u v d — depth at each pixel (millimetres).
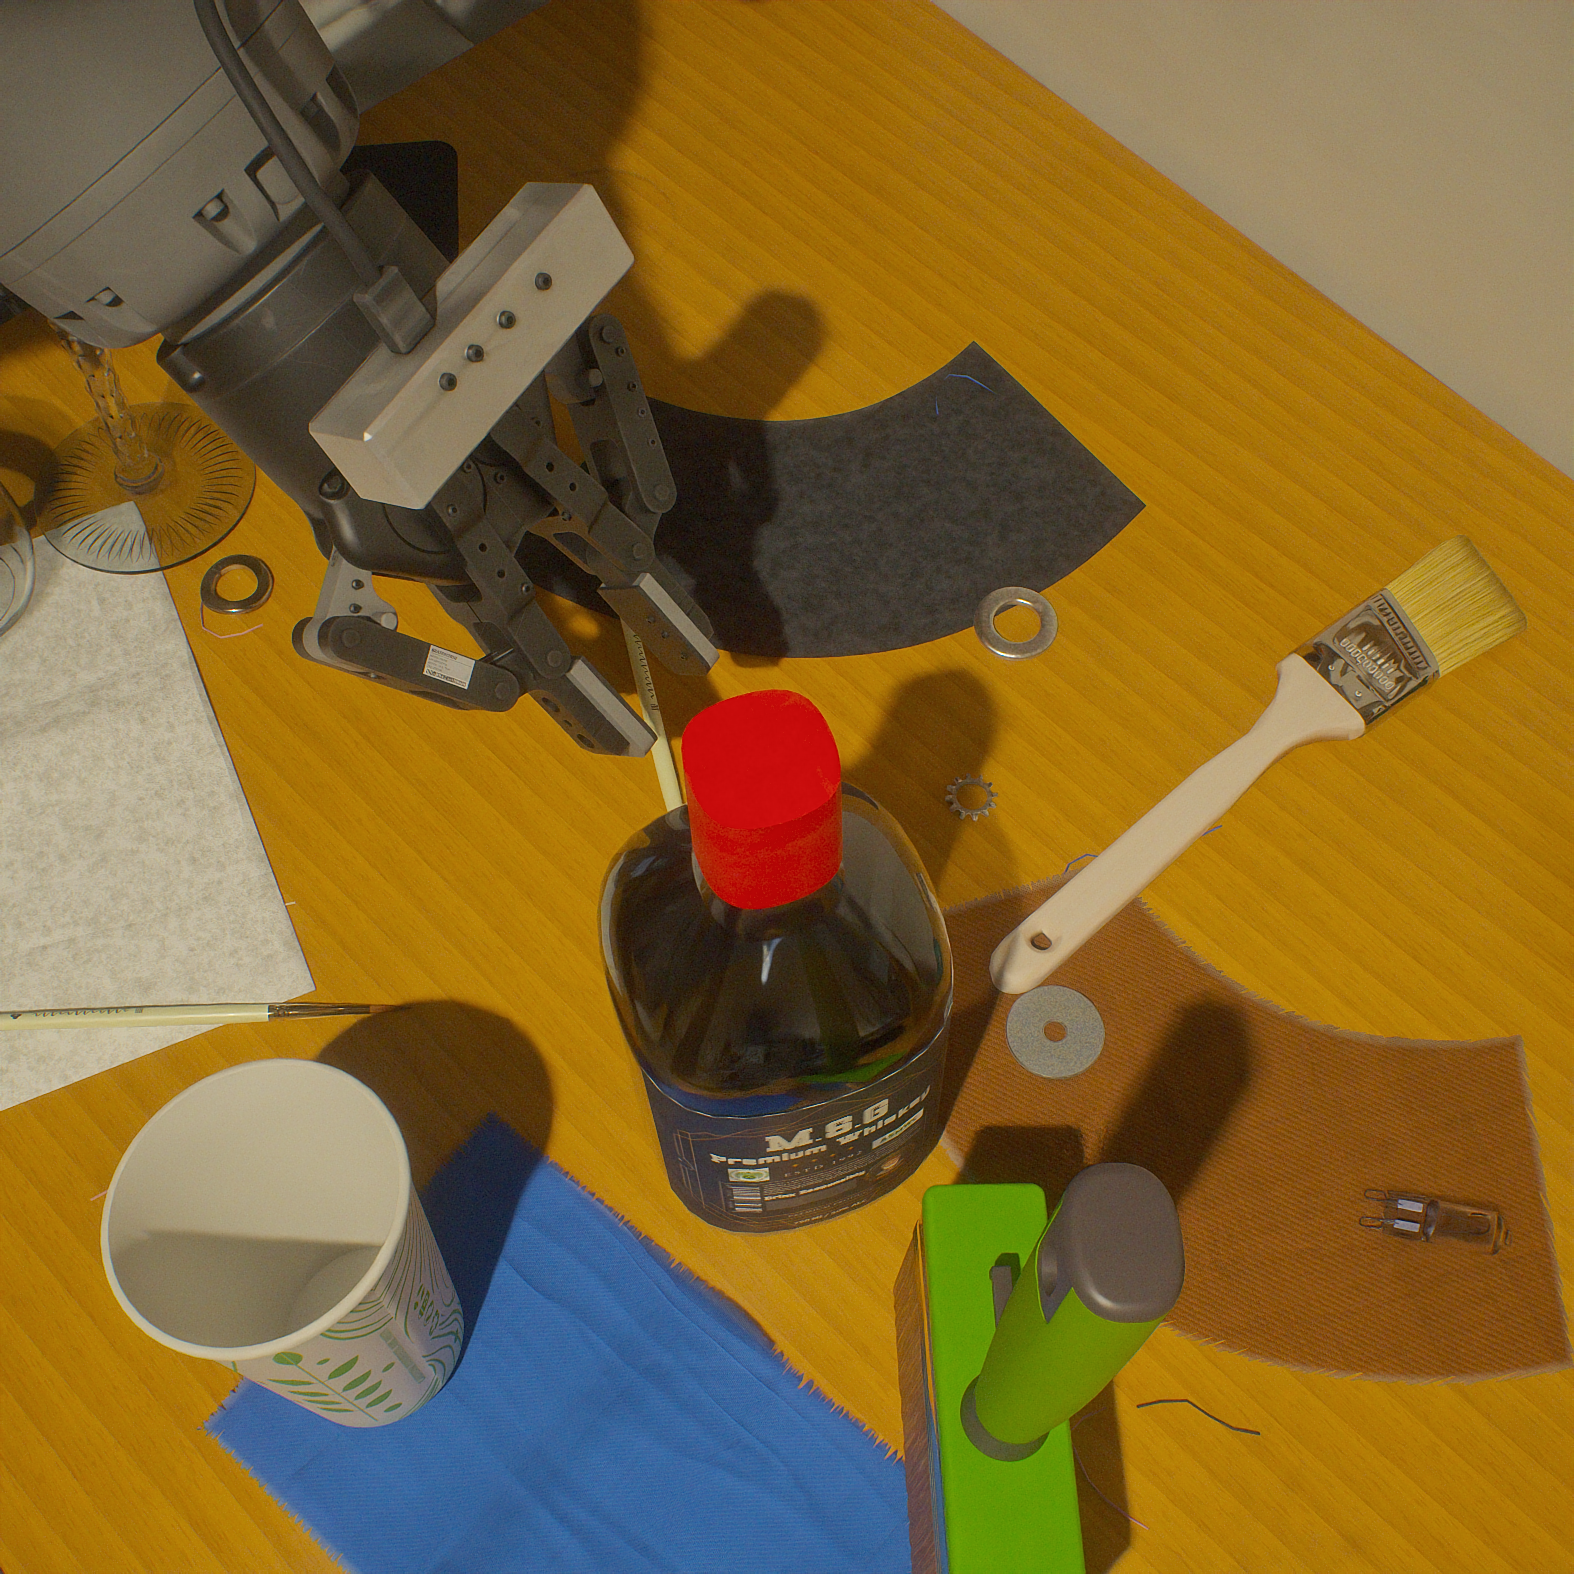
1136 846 661
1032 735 696
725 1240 613
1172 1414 586
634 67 855
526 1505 569
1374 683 687
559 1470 574
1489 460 749
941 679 707
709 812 429
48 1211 620
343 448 468
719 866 447
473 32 1279
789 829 431
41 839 681
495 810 685
